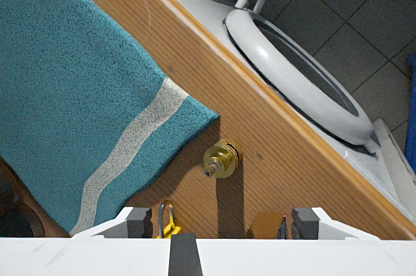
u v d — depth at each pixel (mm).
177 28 273
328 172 256
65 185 433
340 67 1010
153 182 356
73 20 317
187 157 320
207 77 277
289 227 293
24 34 362
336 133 507
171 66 290
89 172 397
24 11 348
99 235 120
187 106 289
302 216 133
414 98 836
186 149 317
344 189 255
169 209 346
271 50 491
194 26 269
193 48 273
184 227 359
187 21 269
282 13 1033
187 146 315
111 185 384
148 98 308
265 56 487
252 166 288
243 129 278
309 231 130
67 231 470
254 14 673
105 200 400
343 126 500
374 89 987
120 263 85
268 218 259
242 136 281
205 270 81
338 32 977
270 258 86
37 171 454
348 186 253
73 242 97
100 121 354
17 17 357
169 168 337
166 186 349
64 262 86
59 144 406
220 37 509
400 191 565
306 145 257
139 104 318
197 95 288
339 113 491
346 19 955
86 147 382
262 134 272
